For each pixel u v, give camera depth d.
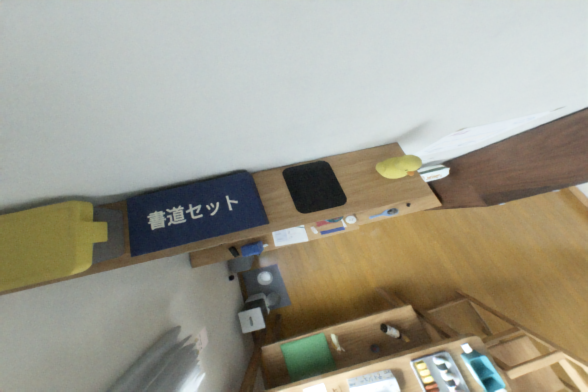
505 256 1.641
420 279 1.593
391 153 0.472
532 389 0.958
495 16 0.165
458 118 0.413
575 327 1.447
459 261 1.636
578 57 0.269
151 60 0.135
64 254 0.302
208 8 0.112
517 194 1.006
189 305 0.917
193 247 0.401
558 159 0.676
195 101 0.184
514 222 1.745
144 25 0.113
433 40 0.176
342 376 0.862
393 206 1.223
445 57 0.204
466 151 0.935
